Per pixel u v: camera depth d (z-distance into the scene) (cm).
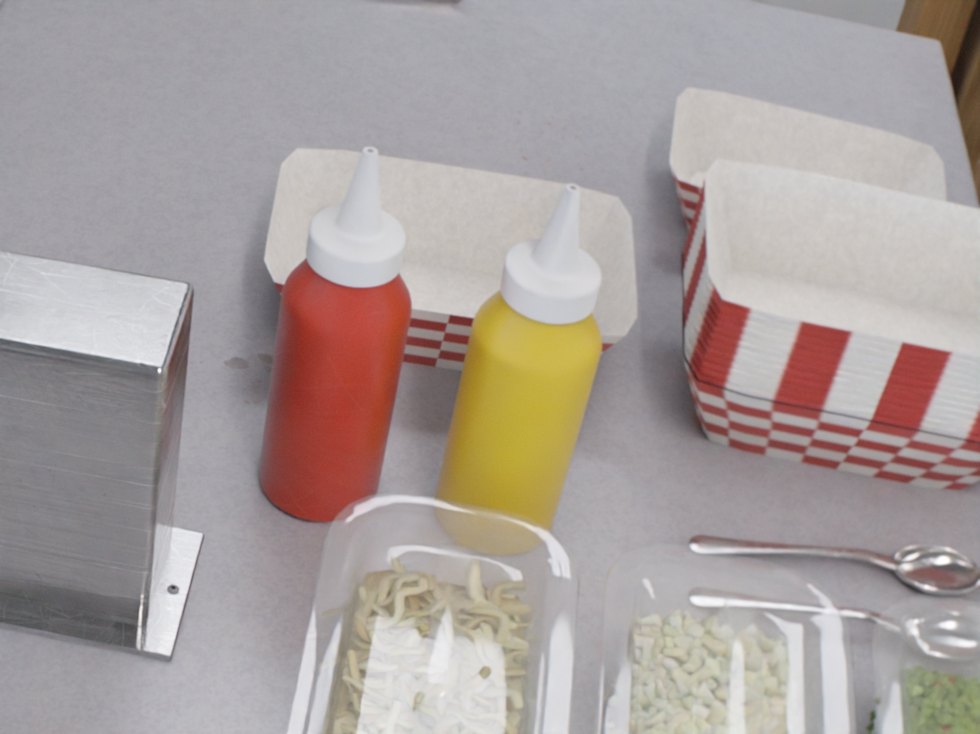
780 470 94.0
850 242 95.8
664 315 102.3
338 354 81.8
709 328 88.5
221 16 121.5
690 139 111.4
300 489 87.9
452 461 86.6
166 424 76.2
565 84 118.5
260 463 90.1
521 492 85.3
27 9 120.7
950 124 119.4
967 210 94.1
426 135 113.1
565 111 116.2
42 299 75.8
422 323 93.9
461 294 102.1
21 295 75.9
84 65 116.2
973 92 139.0
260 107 114.0
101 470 77.4
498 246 103.0
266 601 85.5
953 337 94.4
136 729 79.9
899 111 119.9
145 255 102.9
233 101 114.3
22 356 74.0
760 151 111.4
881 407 88.5
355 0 124.2
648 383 98.1
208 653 83.2
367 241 79.7
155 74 115.9
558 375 80.4
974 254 94.8
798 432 91.7
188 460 91.7
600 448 94.2
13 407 76.0
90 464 77.3
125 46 118.1
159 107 113.3
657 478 92.9
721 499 92.2
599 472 93.0
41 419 76.1
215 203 106.7
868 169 110.2
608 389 97.5
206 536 88.2
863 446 91.5
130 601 82.5
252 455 92.2
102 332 74.5
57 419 76.0
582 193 101.2
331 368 82.4
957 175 115.0
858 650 85.6
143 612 82.9
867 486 93.6
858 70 123.2
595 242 101.6
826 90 120.9
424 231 103.2
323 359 82.2
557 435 83.1
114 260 102.4
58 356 73.7
